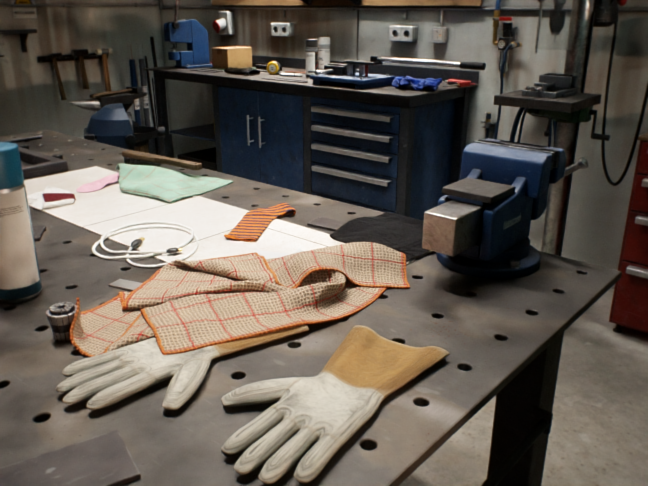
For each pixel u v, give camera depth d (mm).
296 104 3310
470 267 1067
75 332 852
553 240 2813
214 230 1279
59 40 4234
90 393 723
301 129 3333
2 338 871
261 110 3493
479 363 810
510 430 1159
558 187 2731
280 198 1498
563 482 1818
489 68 3171
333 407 697
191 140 4907
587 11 2482
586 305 974
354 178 3142
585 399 2199
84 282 1047
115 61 4573
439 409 718
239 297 928
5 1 3929
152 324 857
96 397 709
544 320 920
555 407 2156
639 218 2395
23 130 4191
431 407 722
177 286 1020
